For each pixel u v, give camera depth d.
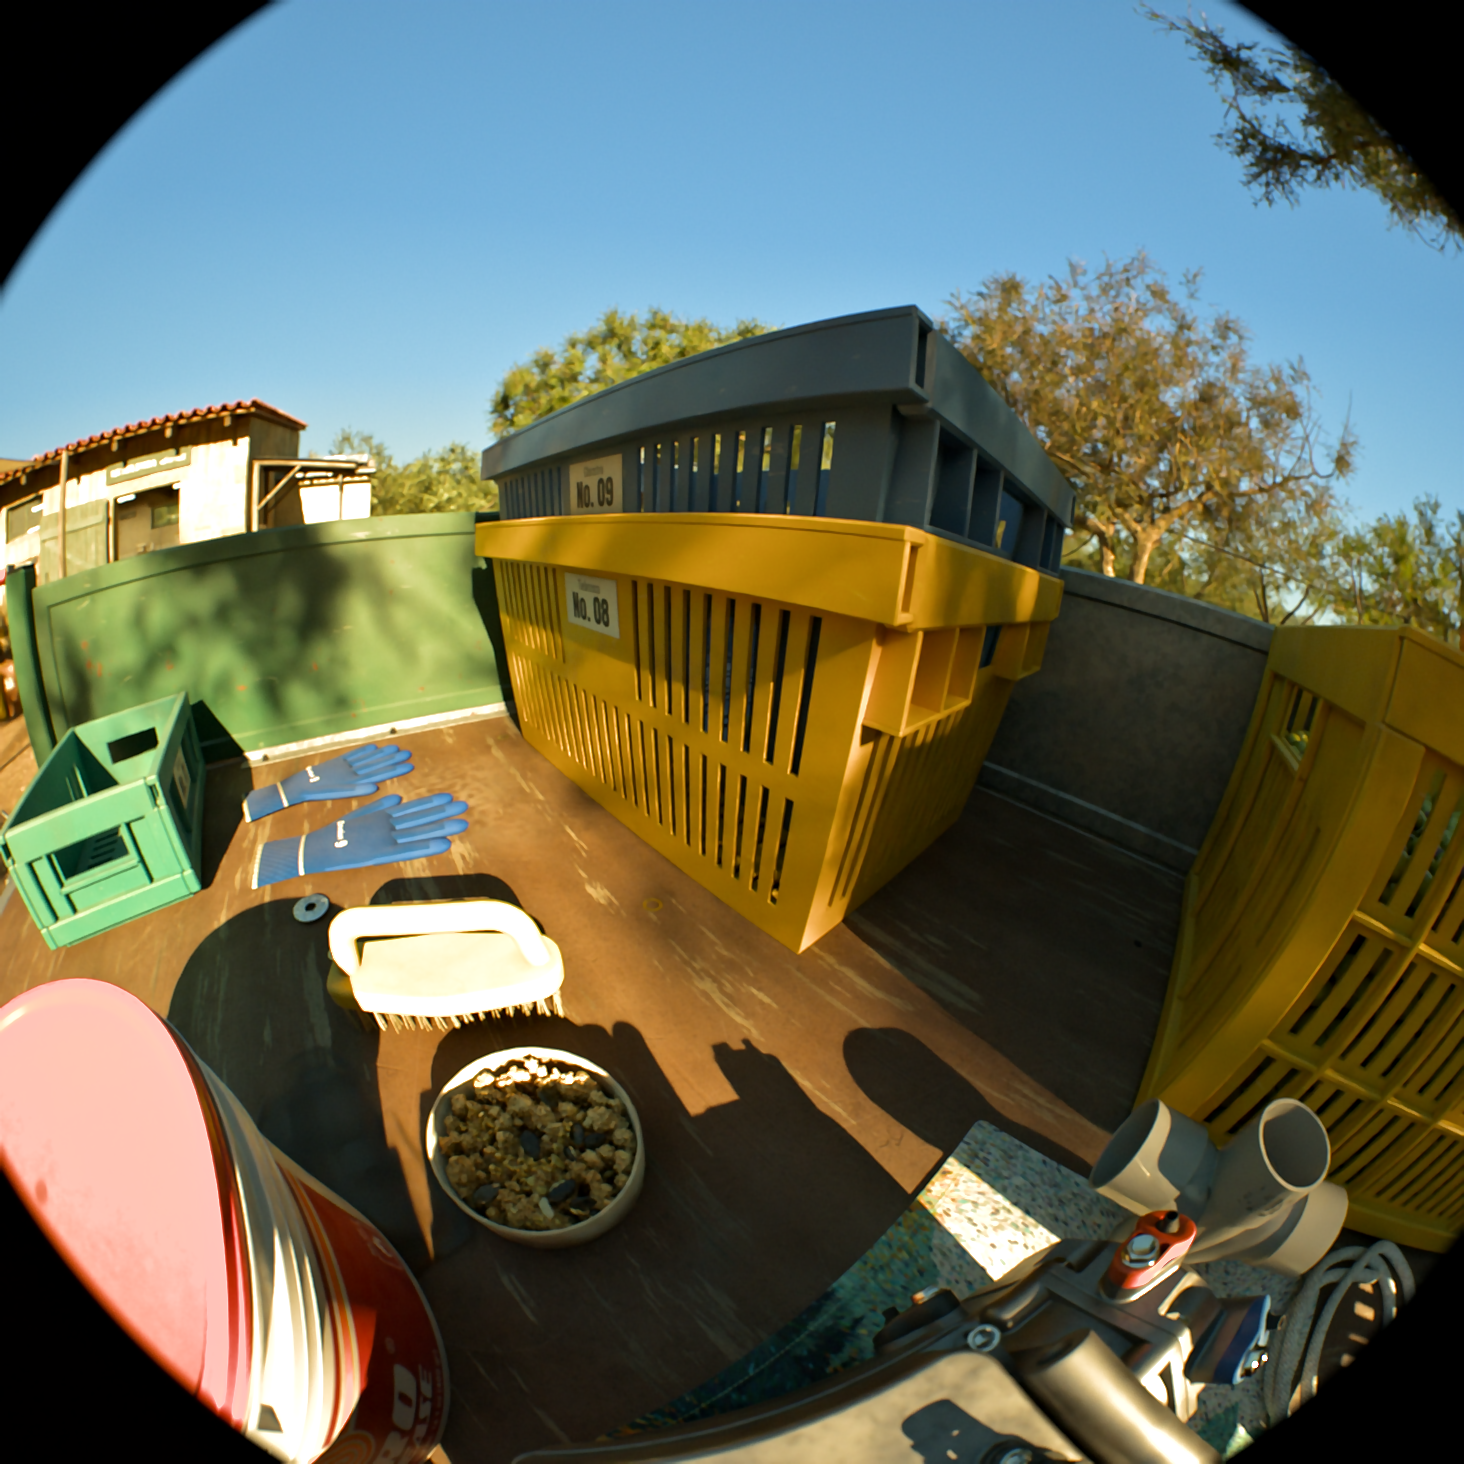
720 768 0.331
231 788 0.383
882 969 0.322
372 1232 0.091
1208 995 0.195
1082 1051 0.240
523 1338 0.078
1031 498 0.302
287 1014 0.189
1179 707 0.416
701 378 0.228
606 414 0.295
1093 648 0.482
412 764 0.502
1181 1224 0.058
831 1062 0.248
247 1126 0.061
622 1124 0.178
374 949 0.225
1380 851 0.082
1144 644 0.436
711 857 0.371
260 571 0.408
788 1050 0.255
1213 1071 0.135
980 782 0.620
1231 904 0.231
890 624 0.190
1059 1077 0.224
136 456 2.173
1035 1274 0.072
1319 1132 0.057
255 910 0.251
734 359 0.210
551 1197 0.130
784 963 0.324
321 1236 0.056
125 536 4.218
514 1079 0.183
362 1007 0.194
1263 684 0.310
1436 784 0.150
